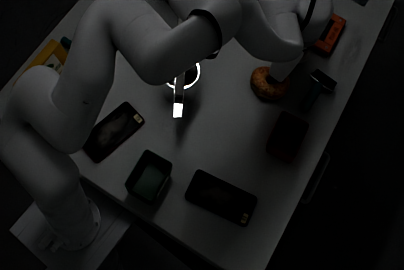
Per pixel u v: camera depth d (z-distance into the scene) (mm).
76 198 944
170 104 1194
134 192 1052
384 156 2084
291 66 1119
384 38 1424
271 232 1067
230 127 1174
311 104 1185
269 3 989
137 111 1181
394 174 2049
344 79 1250
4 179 1959
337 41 1302
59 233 1052
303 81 1241
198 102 1200
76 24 1286
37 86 820
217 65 1249
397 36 2374
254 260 1039
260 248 1051
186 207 1083
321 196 1992
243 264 1034
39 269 1812
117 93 1200
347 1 1366
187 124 1172
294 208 1094
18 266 1812
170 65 747
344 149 2089
